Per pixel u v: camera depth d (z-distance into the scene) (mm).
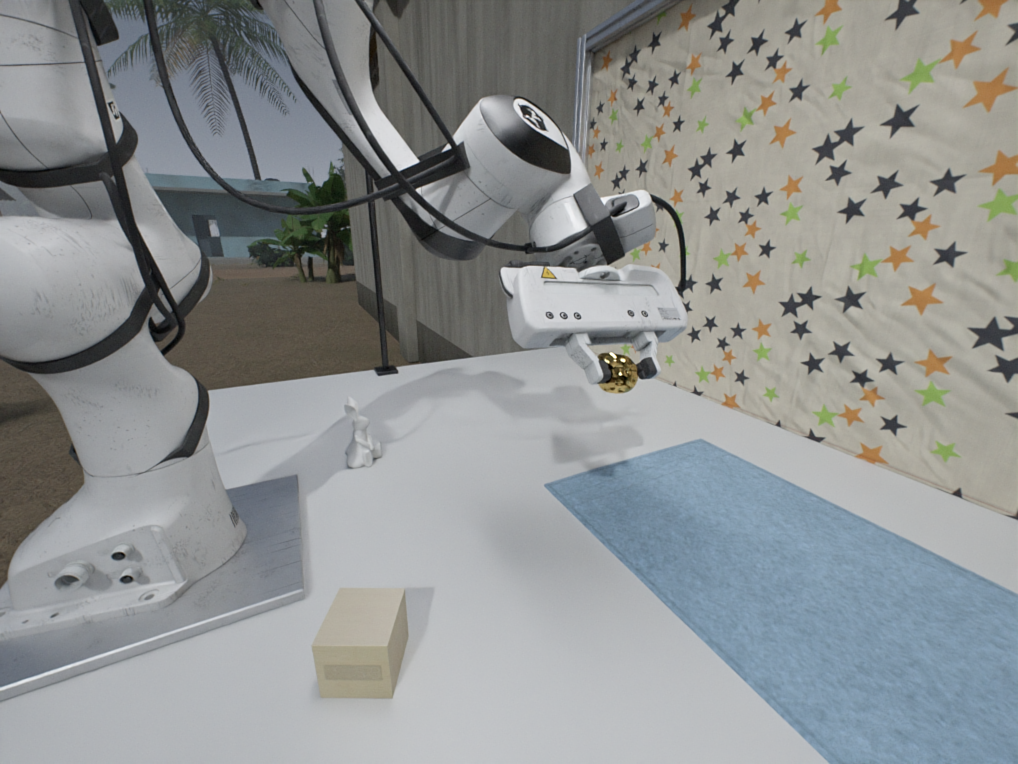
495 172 398
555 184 435
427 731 352
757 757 338
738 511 635
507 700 376
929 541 581
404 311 4265
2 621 422
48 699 374
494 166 394
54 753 336
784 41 816
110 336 374
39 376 375
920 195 673
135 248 363
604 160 1296
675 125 1055
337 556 540
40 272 319
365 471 732
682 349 1128
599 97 1279
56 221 358
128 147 398
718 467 755
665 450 813
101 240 376
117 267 377
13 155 350
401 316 4417
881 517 629
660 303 447
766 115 862
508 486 693
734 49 902
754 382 961
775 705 373
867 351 763
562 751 339
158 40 366
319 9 295
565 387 1150
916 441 719
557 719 361
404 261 4114
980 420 648
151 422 431
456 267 3095
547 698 378
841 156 759
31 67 334
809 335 845
